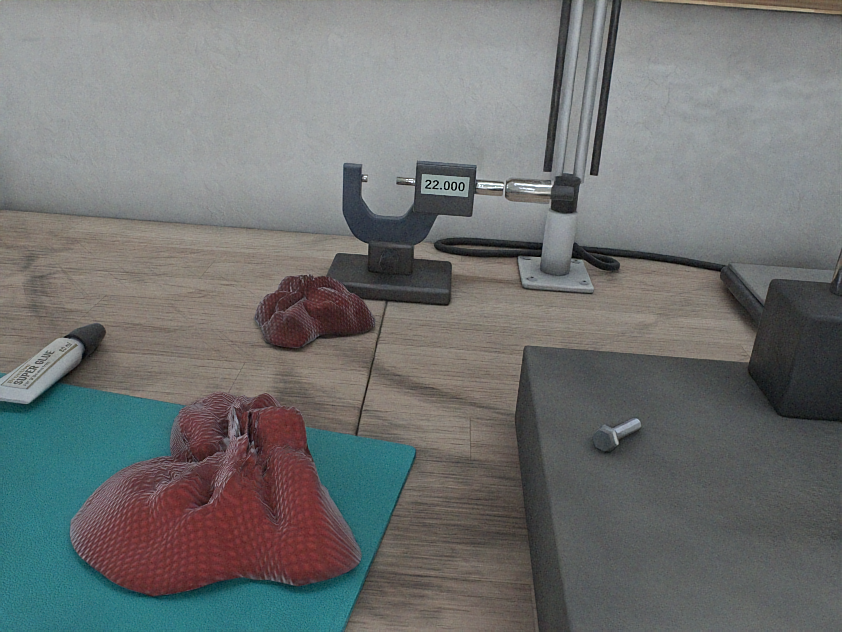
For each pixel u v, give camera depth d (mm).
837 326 364
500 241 753
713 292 683
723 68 686
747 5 642
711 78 690
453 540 365
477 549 361
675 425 372
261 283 633
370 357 529
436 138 721
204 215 760
